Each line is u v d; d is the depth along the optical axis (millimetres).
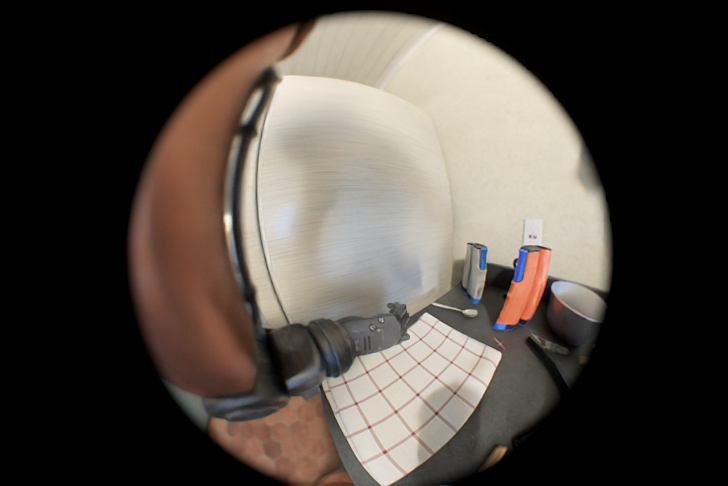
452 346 178
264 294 204
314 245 241
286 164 183
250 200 165
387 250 319
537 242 167
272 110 120
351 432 59
